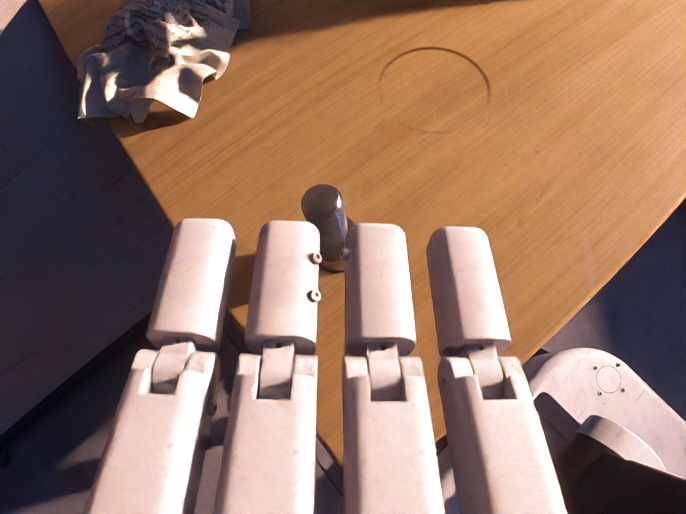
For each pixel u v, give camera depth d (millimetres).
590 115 259
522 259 232
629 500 393
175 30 264
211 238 85
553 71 273
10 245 611
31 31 402
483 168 252
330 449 209
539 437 63
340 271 238
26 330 794
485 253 87
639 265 1110
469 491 60
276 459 59
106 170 644
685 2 290
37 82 454
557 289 224
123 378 1132
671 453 627
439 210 245
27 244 637
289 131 273
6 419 987
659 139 249
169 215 260
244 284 241
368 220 247
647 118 255
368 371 74
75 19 341
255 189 261
